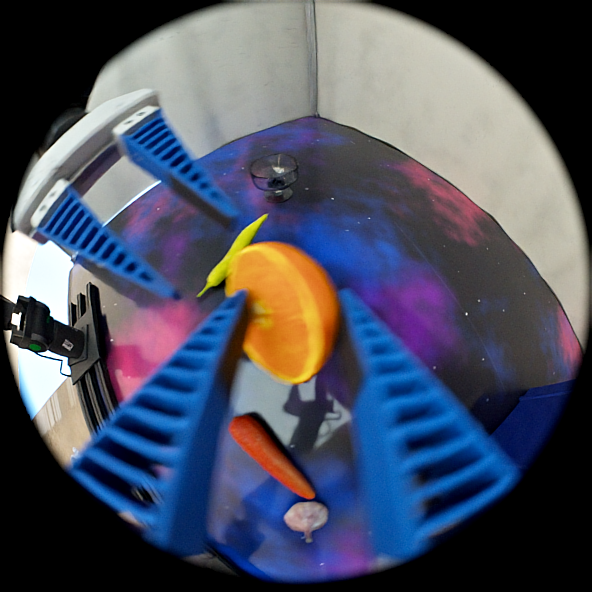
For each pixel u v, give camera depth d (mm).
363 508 177
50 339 190
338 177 465
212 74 369
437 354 274
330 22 280
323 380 274
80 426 868
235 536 154
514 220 335
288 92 560
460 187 445
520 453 99
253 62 391
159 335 314
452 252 355
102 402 248
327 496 194
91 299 340
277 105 587
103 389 248
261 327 105
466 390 240
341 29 287
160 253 396
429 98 324
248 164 518
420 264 346
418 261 349
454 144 371
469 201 429
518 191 287
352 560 120
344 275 344
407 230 382
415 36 190
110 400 240
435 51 193
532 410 148
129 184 478
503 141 240
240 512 181
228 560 121
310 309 75
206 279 357
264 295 95
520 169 248
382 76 369
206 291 346
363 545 137
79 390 241
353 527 160
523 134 180
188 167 94
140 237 428
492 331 275
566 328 232
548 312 266
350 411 252
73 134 53
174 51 233
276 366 104
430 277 333
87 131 58
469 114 271
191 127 474
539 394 159
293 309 82
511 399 211
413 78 310
